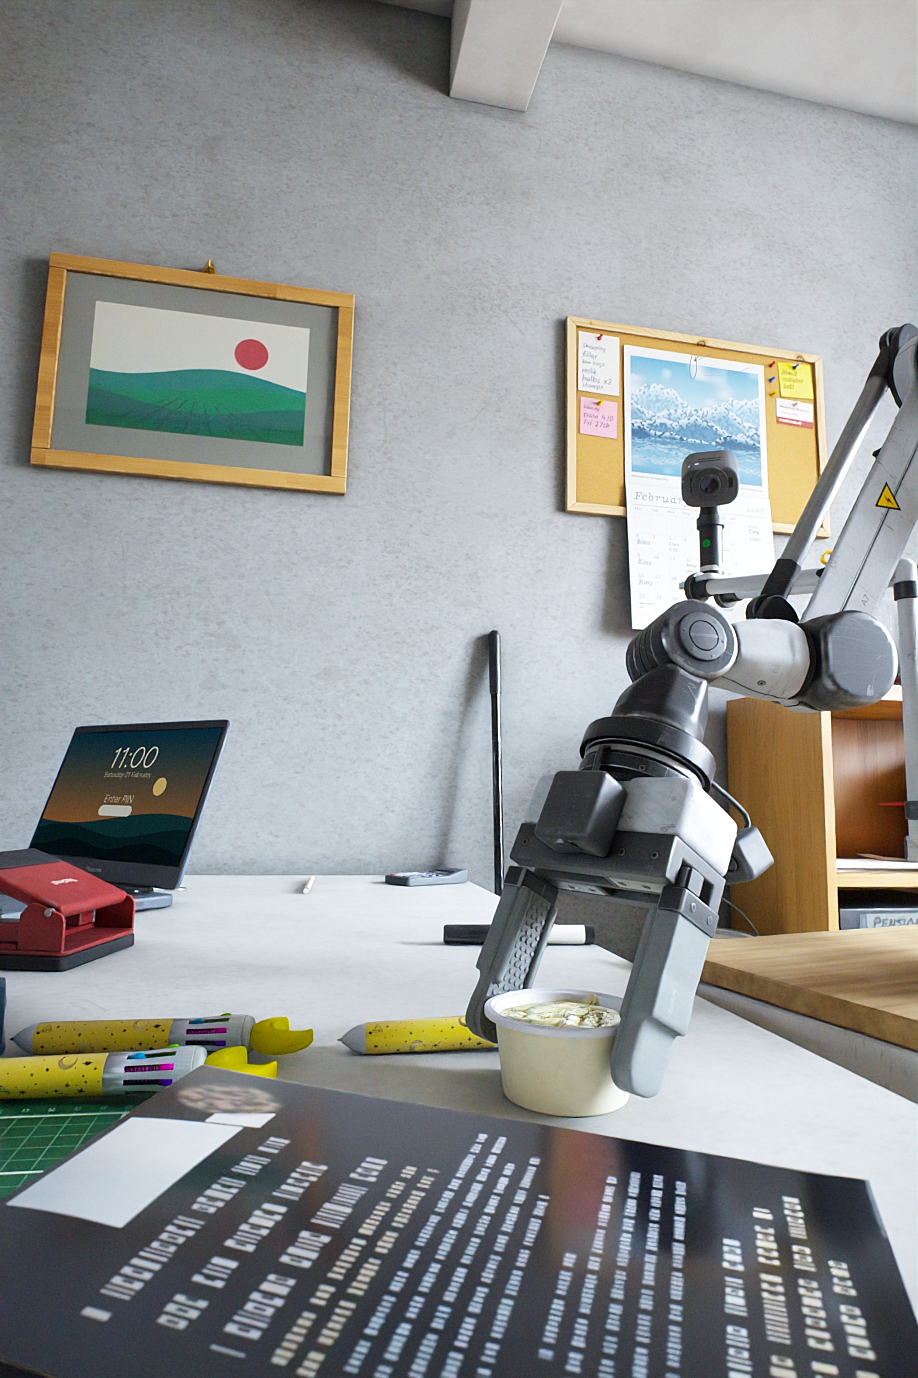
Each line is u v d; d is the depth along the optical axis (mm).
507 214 1572
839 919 1223
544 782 423
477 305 1532
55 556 1308
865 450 1685
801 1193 166
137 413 1355
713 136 1706
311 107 1510
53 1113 315
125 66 1441
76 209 1388
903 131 1826
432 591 1440
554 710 1461
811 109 1775
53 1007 481
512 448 1509
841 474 550
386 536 1434
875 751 1567
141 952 652
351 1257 142
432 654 1425
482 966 393
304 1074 376
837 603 493
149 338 1373
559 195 1603
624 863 360
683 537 1536
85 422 1335
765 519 1586
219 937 729
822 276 1720
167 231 1419
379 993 535
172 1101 201
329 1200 160
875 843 1541
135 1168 169
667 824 355
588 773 375
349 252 1489
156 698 1315
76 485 1330
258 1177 167
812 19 1586
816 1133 318
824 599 491
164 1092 206
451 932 713
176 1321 127
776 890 1329
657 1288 136
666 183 1663
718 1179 171
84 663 1297
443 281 1523
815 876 1231
